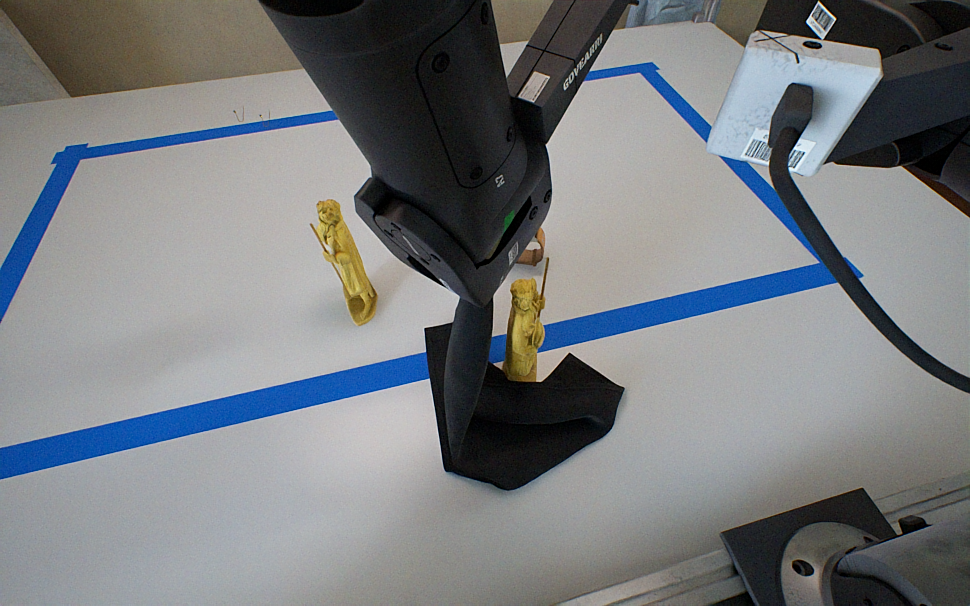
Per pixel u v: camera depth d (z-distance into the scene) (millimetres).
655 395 465
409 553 379
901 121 148
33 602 359
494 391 444
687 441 435
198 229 618
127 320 526
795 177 678
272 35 1378
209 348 502
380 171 177
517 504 402
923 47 142
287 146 735
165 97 831
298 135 754
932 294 542
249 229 617
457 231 195
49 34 1246
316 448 433
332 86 136
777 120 130
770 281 556
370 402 462
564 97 194
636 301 538
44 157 721
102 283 560
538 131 199
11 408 460
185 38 1330
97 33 1270
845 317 522
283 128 767
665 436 438
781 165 116
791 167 151
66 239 608
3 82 1170
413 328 517
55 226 623
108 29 1270
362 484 413
